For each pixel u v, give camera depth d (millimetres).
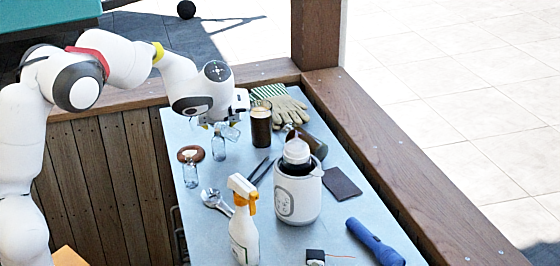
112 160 1985
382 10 4850
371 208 1282
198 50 4553
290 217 1238
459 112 3286
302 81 1883
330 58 1881
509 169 2779
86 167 1983
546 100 3289
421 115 3307
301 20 1806
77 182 2012
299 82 1926
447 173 2808
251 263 1156
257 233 1135
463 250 1114
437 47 4089
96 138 1926
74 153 1947
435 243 1140
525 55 3814
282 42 4495
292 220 1240
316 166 1225
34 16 3831
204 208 1353
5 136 1027
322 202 1321
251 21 4991
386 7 4901
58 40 5145
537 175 2715
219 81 1302
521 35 4093
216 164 1508
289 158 1189
